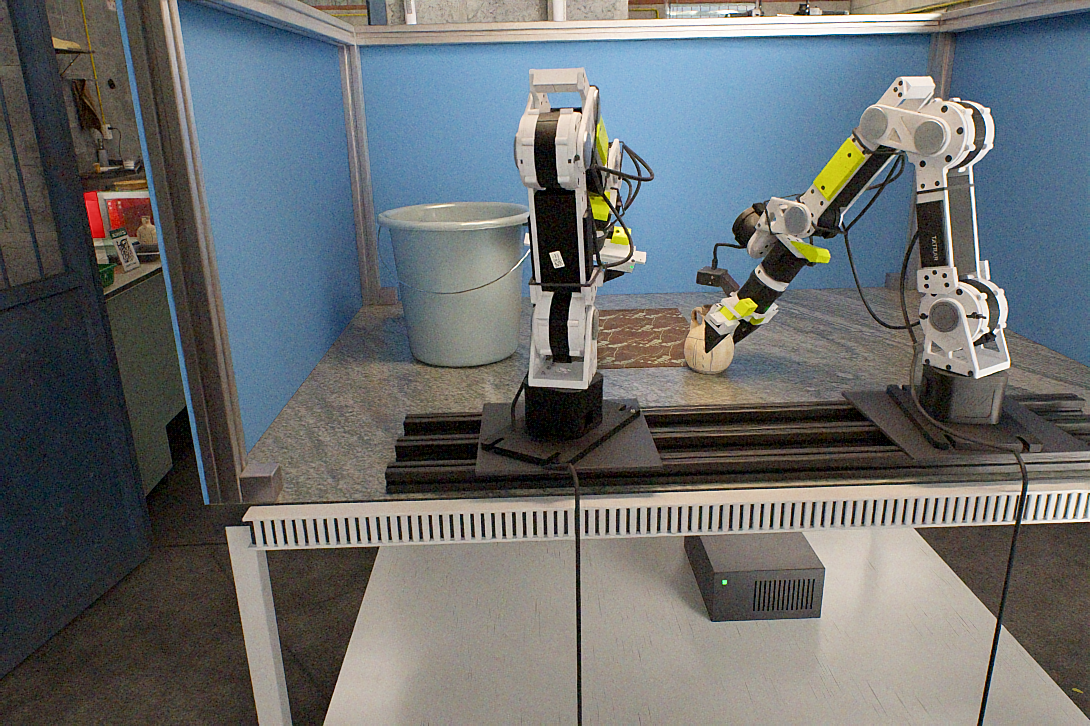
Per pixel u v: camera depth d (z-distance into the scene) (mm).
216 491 957
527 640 1609
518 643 1601
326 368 1452
